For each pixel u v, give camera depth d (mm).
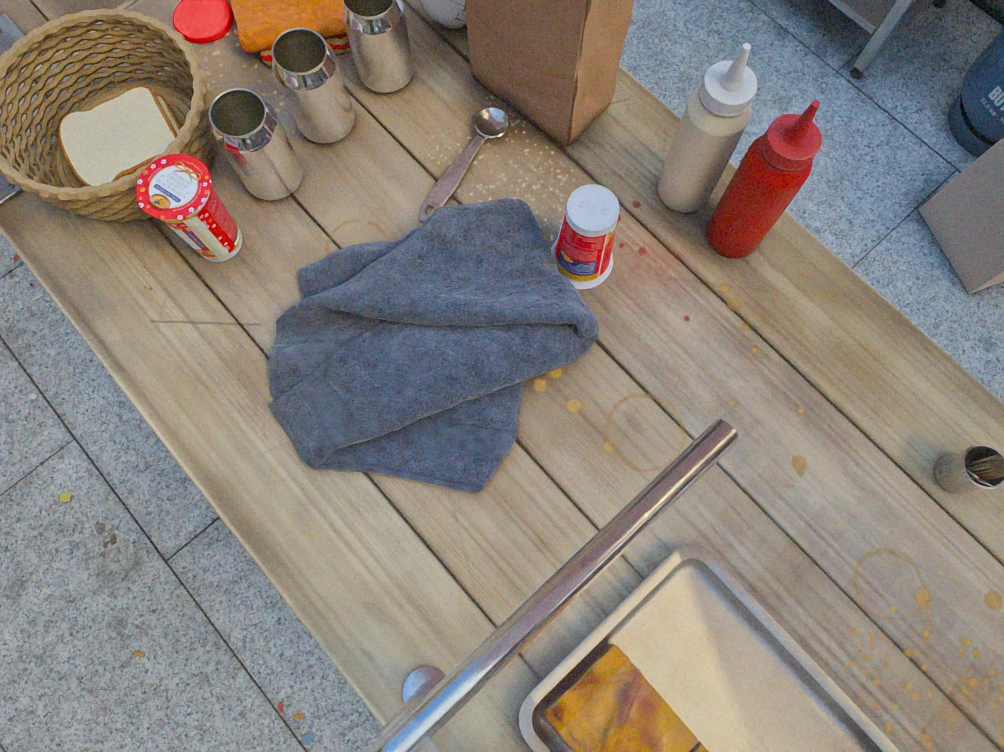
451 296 679
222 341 722
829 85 1869
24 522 1532
